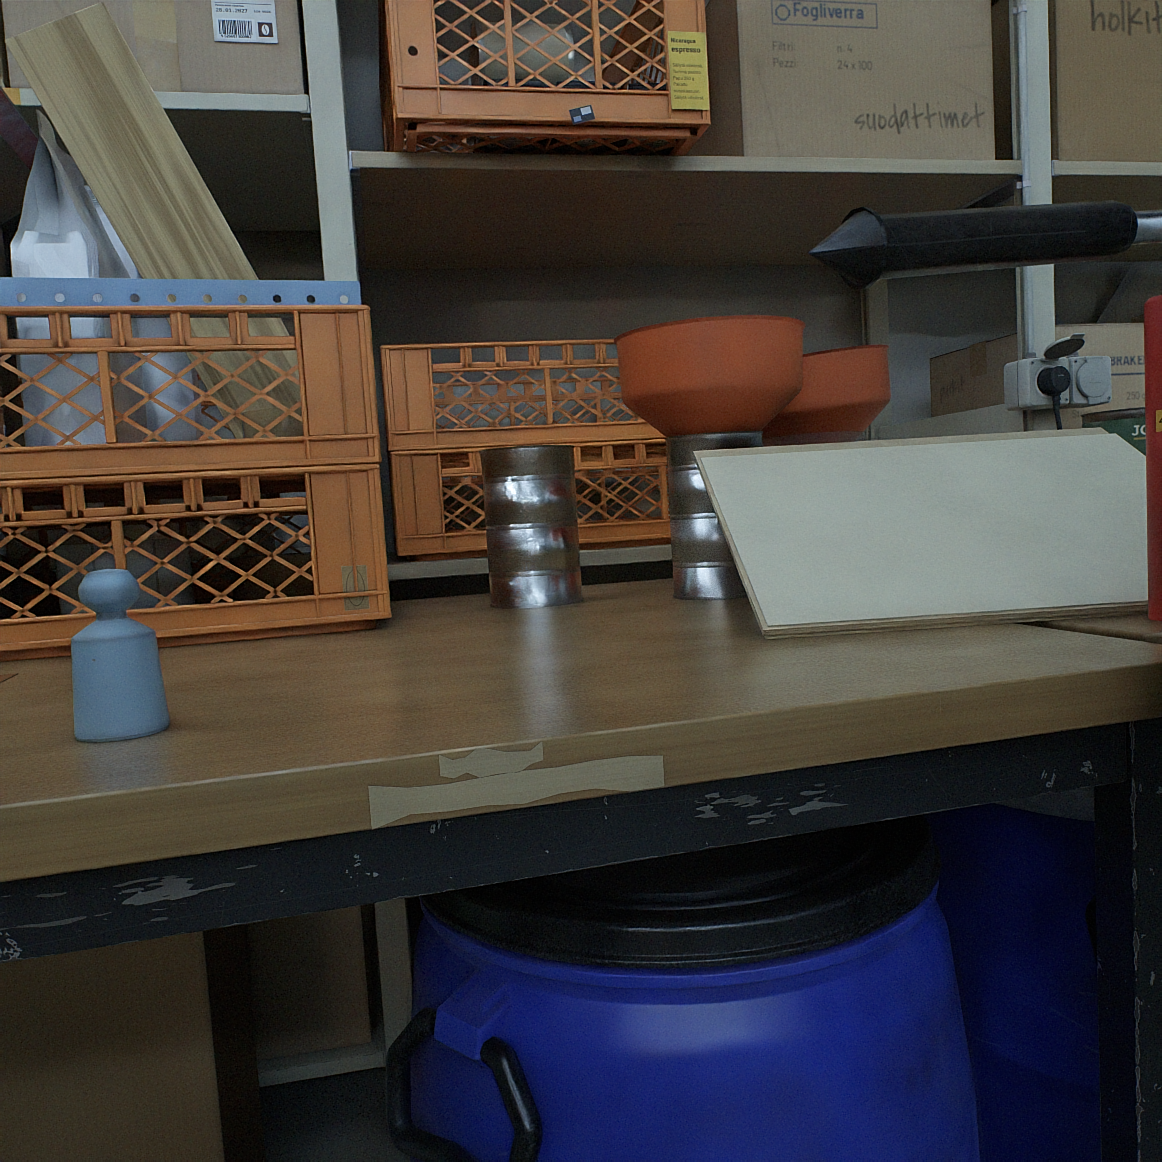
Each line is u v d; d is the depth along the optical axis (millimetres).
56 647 830
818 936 526
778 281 1943
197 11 1199
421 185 1326
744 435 968
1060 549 754
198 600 1167
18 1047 983
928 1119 556
